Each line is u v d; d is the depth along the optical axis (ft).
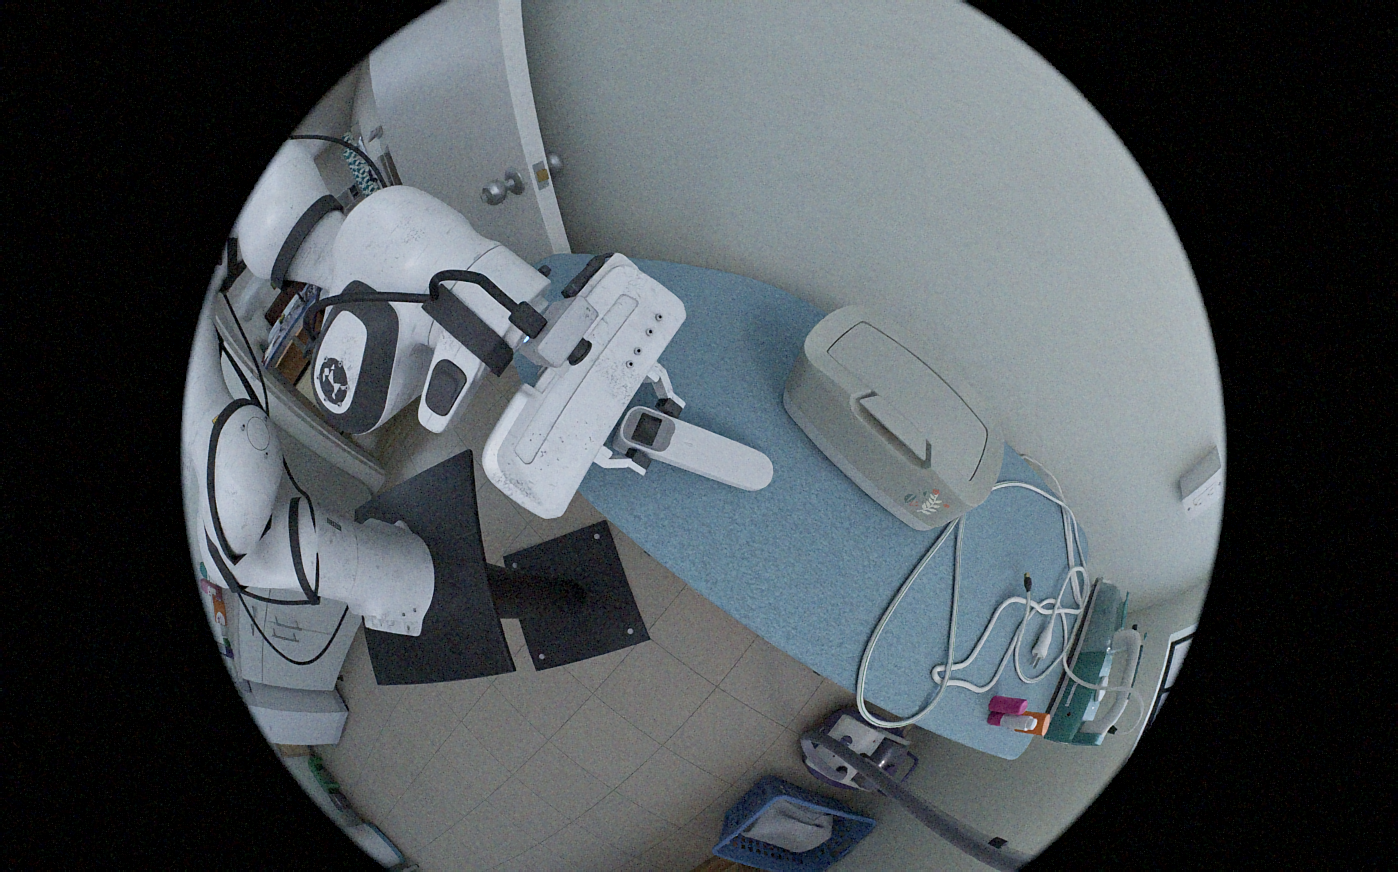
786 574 0.868
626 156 1.327
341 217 0.320
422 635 1.000
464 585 1.134
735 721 2.778
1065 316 0.604
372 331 0.370
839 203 1.002
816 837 1.537
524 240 1.730
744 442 1.040
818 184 0.983
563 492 0.714
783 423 1.072
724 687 2.960
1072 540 0.841
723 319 1.278
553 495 0.700
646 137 1.159
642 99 0.938
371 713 2.027
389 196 0.289
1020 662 0.656
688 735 2.698
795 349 1.215
